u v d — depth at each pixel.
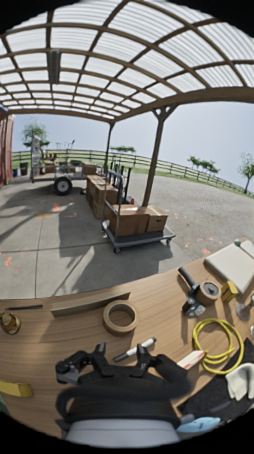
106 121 4.109
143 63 1.013
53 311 0.301
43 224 2.042
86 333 0.299
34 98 2.137
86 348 0.258
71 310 0.330
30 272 1.204
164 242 2.126
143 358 0.114
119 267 1.538
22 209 2.367
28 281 1.101
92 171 3.768
